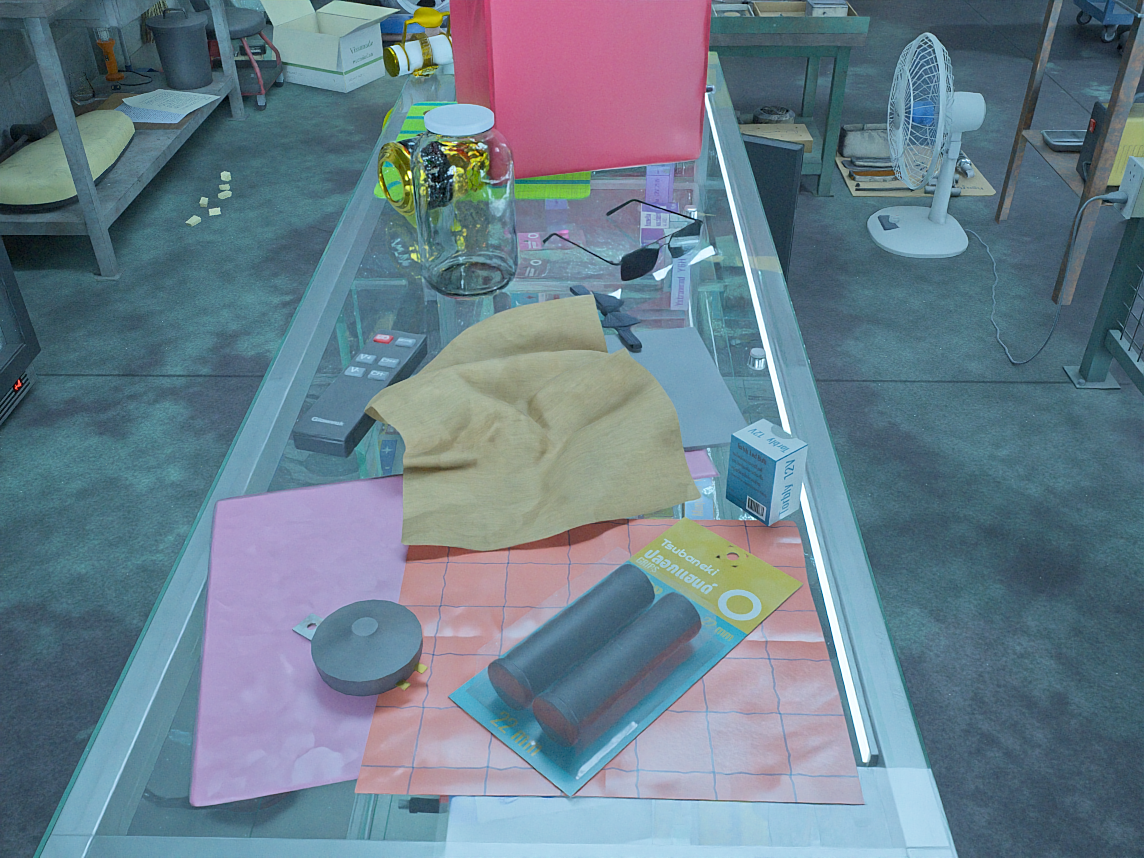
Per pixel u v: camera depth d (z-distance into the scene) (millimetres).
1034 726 1802
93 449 2458
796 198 2428
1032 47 5042
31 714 1832
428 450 824
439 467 843
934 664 1915
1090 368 2639
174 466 2404
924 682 1881
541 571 745
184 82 3998
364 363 934
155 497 2314
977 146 3997
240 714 645
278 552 764
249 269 3198
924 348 2808
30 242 3357
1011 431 2500
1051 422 2530
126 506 2289
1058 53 4961
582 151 1313
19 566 2137
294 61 4529
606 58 1252
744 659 678
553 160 1309
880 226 3342
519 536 770
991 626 1991
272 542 773
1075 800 1684
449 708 647
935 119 3188
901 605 2037
